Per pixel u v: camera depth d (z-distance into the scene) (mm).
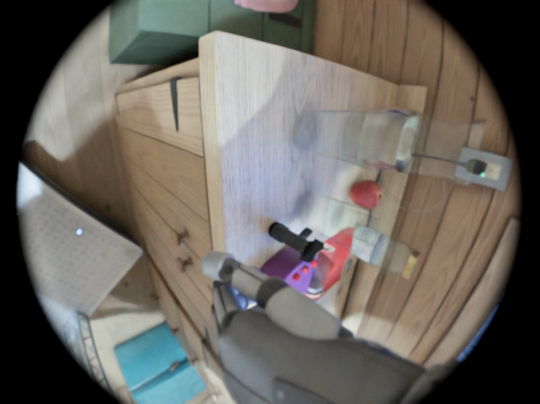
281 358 77
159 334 1217
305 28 638
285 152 316
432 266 596
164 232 568
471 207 492
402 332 712
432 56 466
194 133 295
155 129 416
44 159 688
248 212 303
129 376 964
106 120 804
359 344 75
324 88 330
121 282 1048
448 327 587
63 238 673
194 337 676
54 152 708
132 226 1011
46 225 623
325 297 638
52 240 647
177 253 524
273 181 318
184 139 324
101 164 841
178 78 295
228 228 287
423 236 598
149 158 499
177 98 307
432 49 461
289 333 84
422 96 497
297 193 369
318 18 650
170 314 927
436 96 490
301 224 410
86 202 841
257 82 246
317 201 423
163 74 376
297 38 631
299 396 67
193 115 284
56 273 678
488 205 463
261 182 302
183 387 1077
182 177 368
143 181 608
